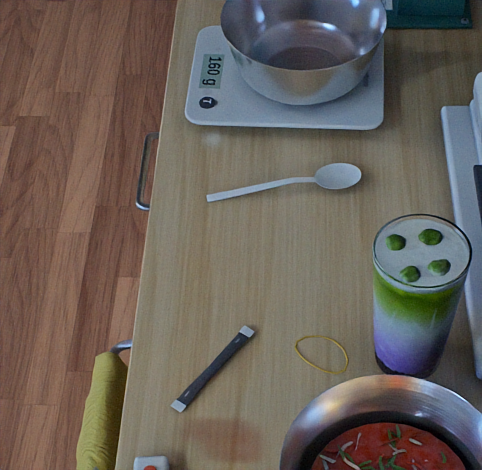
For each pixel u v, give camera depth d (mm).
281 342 1047
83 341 2041
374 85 1244
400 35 1326
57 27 2619
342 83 1182
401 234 930
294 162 1197
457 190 1135
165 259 1115
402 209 1149
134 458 972
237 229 1138
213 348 1045
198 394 1013
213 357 1038
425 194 1162
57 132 2393
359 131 1224
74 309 2088
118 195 2271
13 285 2129
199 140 1222
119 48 2565
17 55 2559
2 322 2073
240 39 1256
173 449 977
